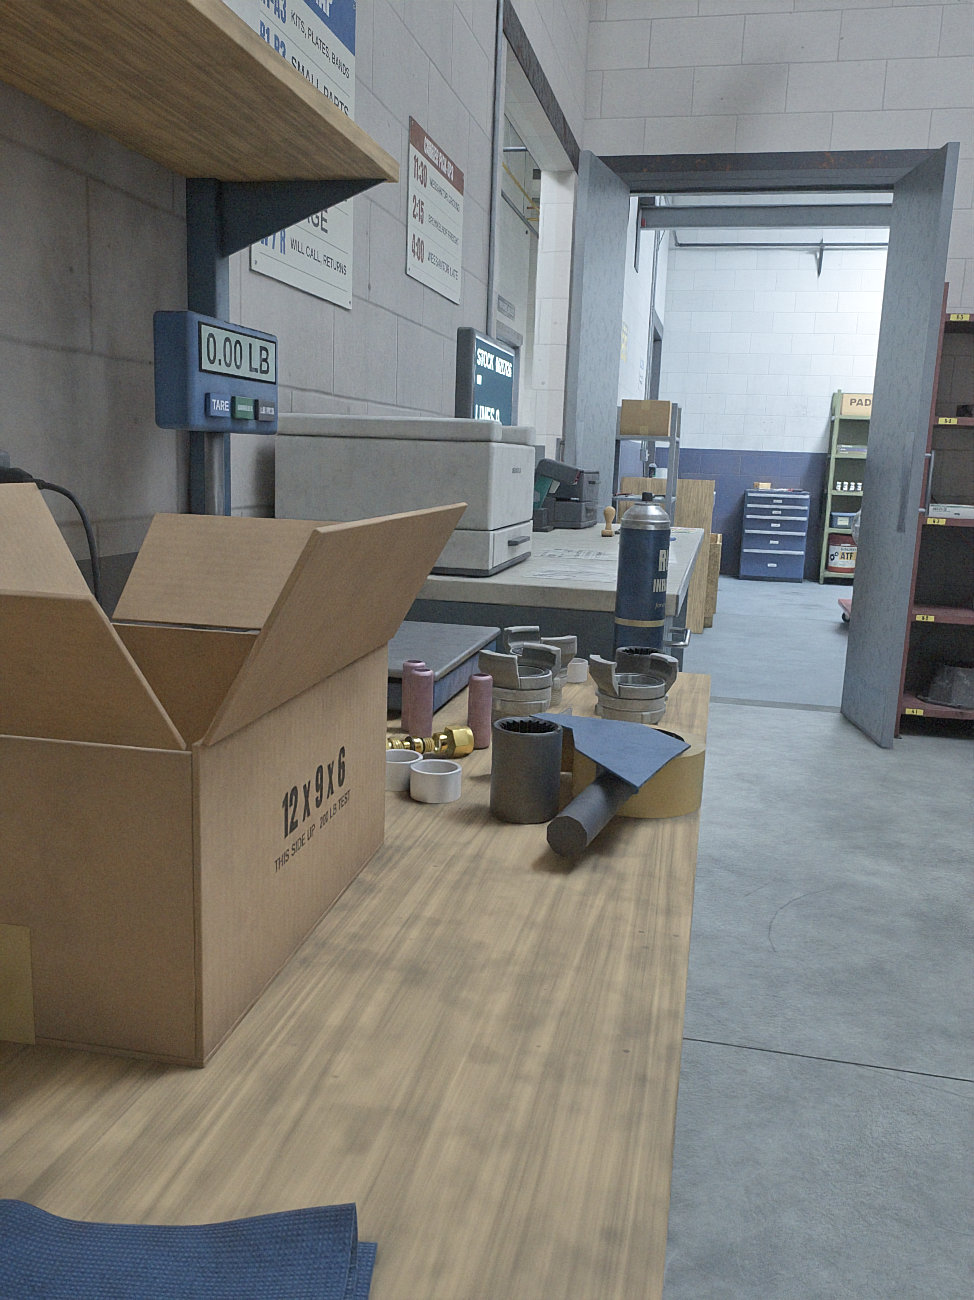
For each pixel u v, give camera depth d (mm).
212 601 785
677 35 4687
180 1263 364
